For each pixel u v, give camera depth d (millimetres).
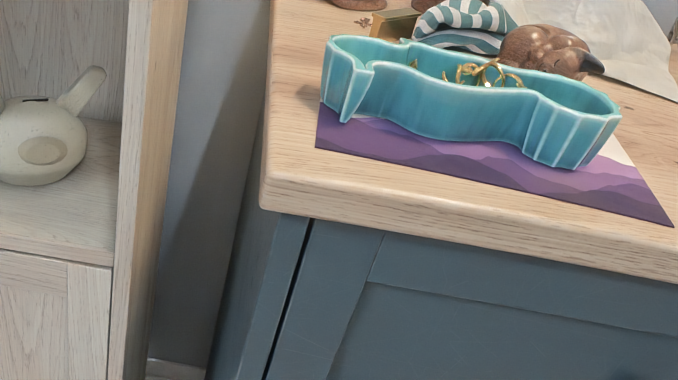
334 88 421
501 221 350
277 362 480
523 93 380
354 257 404
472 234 360
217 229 1024
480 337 432
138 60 517
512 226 350
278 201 375
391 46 426
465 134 400
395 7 646
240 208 944
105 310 715
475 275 392
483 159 390
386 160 380
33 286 715
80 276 690
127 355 790
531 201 357
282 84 464
